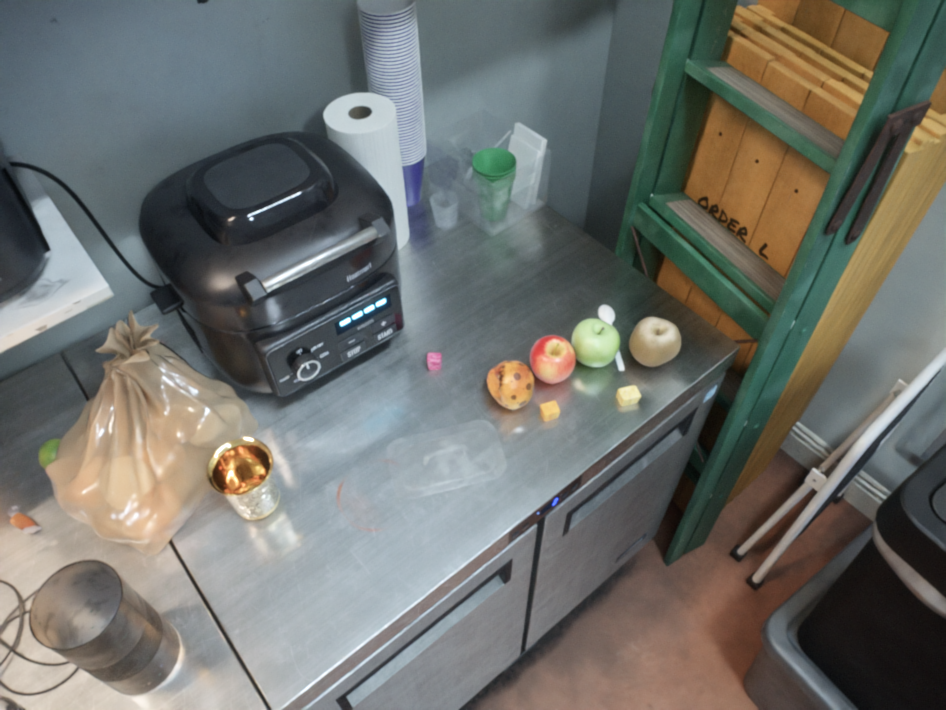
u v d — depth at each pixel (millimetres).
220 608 968
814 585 1466
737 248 1348
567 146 2013
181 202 1058
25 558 1015
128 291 1373
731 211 1379
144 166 1239
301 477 1094
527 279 1352
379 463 1108
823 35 1297
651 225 1405
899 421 1588
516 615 1398
